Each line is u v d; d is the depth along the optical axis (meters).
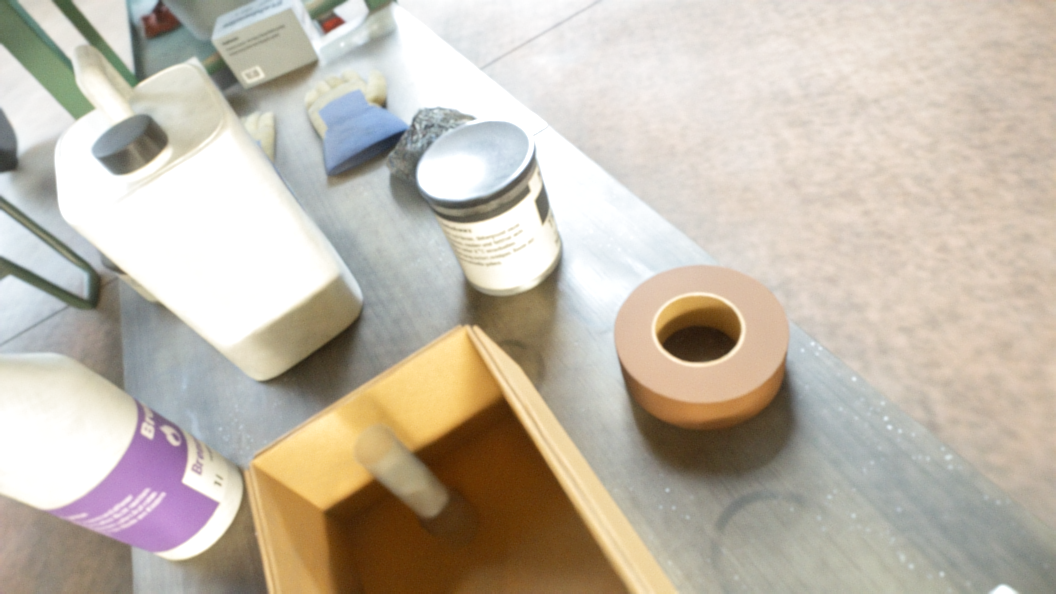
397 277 0.602
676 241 0.526
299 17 0.945
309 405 0.531
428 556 0.412
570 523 0.397
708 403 0.384
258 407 0.548
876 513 0.353
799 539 0.357
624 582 0.325
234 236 0.458
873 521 0.351
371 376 0.531
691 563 0.365
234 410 0.554
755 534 0.365
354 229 0.672
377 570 0.416
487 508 0.421
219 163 0.423
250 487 0.350
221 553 0.465
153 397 0.597
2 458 0.338
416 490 0.445
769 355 0.392
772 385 0.395
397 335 0.553
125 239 0.417
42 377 0.356
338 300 0.551
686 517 0.383
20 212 1.070
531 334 0.509
